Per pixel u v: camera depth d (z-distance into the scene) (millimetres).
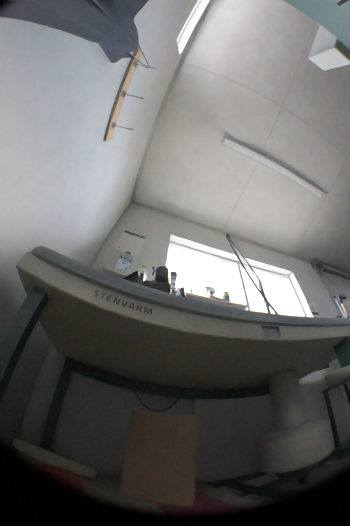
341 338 497
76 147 586
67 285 350
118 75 599
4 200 300
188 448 290
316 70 1348
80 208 837
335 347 523
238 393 734
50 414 334
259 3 956
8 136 242
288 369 621
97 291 377
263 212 2328
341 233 2469
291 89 1538
